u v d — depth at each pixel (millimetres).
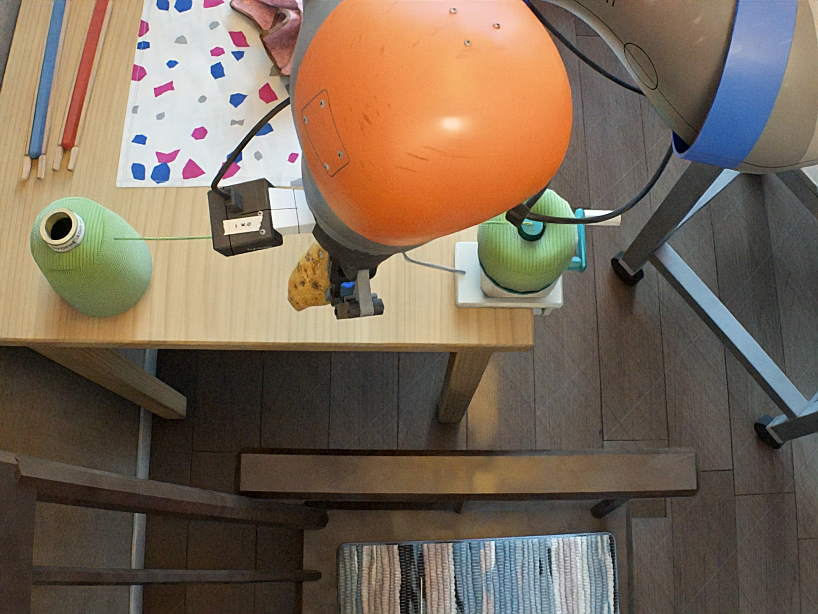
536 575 1046
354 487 886
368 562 1049
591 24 436
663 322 1626
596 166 1720
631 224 1684
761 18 346
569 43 525
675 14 372
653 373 1597
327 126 362
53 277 748
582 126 1746
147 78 933
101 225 752
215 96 926
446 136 332
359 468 892
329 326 853
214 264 871
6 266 867
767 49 349
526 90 338
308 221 541
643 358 1605
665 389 1589
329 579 1070
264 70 936
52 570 547
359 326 854
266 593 1472
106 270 765
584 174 1714
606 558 1053
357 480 888
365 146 345
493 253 729
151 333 849
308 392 1578
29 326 849
